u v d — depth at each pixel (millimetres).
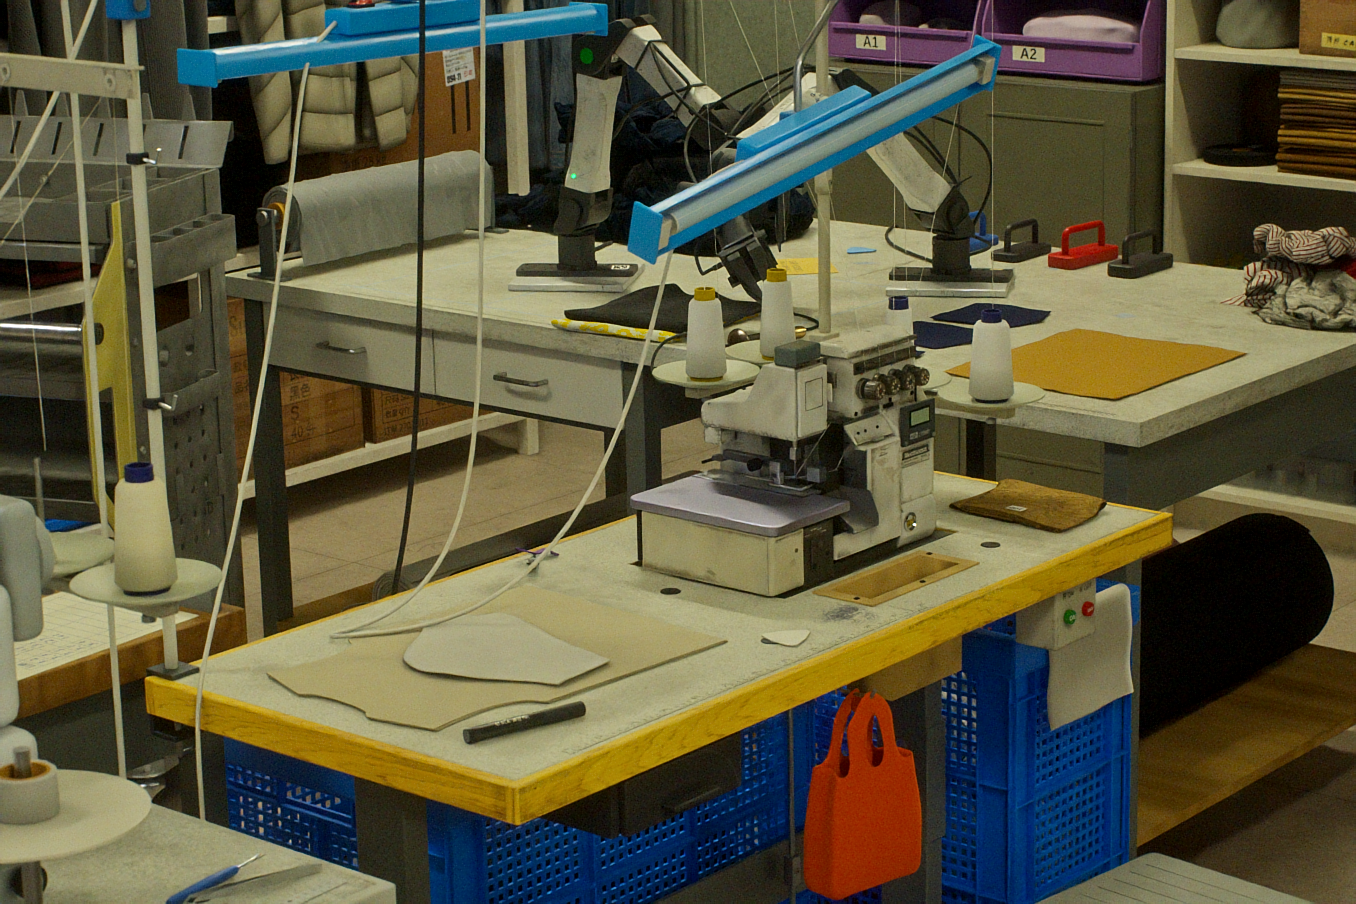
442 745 3047
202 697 3217
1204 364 4417
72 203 4647
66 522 6201
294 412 6652
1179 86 6283
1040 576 3594
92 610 3582
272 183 6570
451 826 3494
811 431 3606
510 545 5439
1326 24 6066
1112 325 4706
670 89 4875
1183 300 4877
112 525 4691
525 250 5428
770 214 4866
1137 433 4110
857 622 3408
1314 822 4838
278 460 5341
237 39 6723
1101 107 6272
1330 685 4930
